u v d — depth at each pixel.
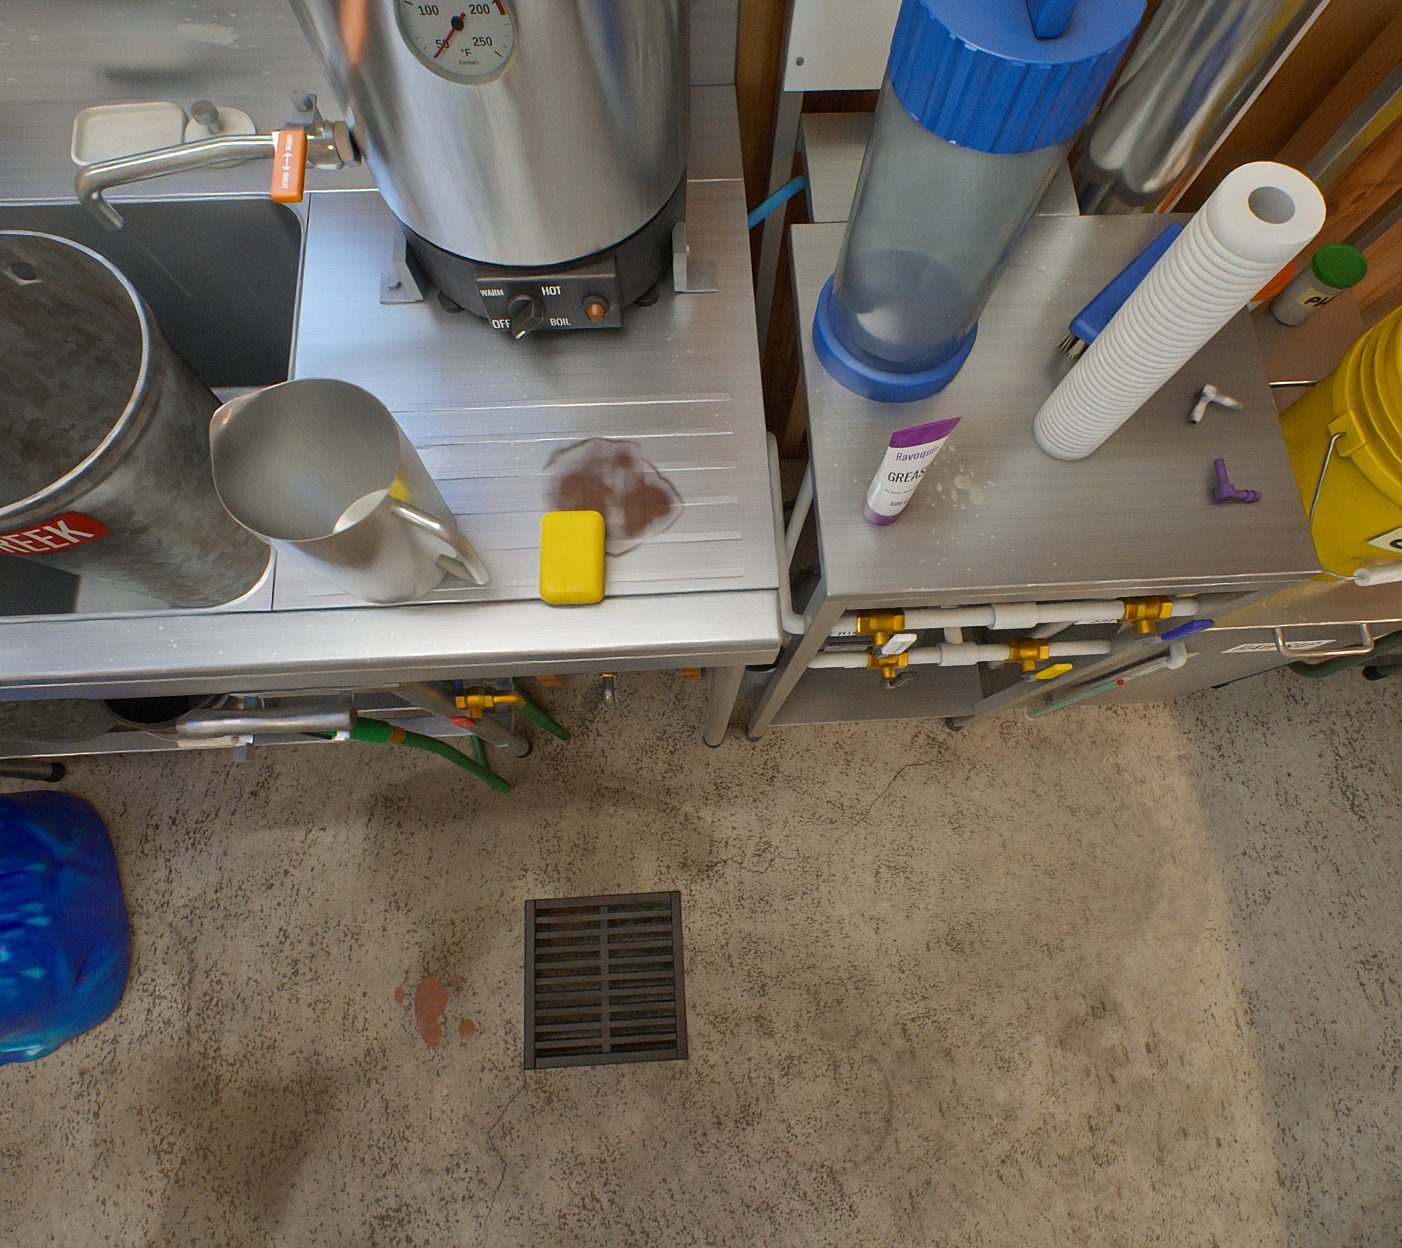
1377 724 1.536
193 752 1.479
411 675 0.664
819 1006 1.381
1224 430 0.681
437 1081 1.338
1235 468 0.671
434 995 1.373
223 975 1.377
